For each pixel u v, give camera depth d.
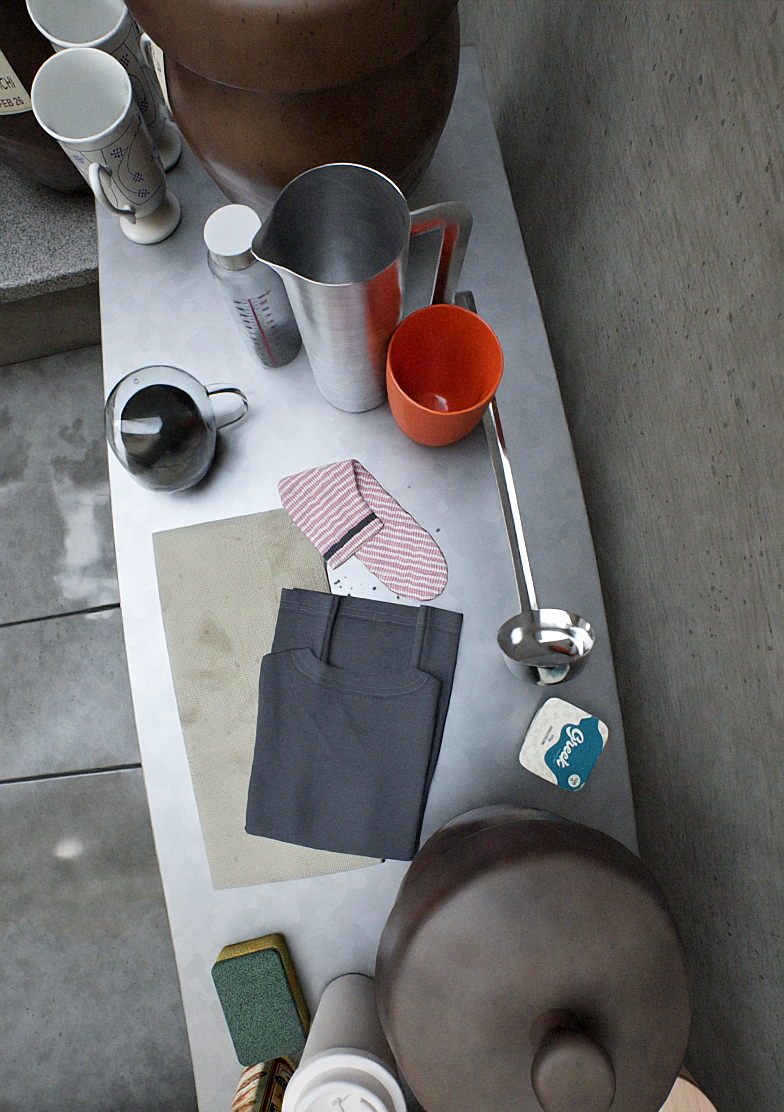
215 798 0.476
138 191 0.459
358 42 0.290
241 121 0.343
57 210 0.876
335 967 0.466
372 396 0.481
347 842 0.463
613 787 0.483
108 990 1.002
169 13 0.287
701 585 0.414
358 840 0.461
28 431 1.106
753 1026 0.405
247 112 0.337
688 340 0.374
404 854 0.464
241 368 0.517
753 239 0.293
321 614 0.487
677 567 0.447
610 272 0.467
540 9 0.498
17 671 1.059
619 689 0.608
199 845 0.476
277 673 0.477
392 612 0.493
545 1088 0.237
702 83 0.310
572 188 0.503
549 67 0.499
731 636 0.382
